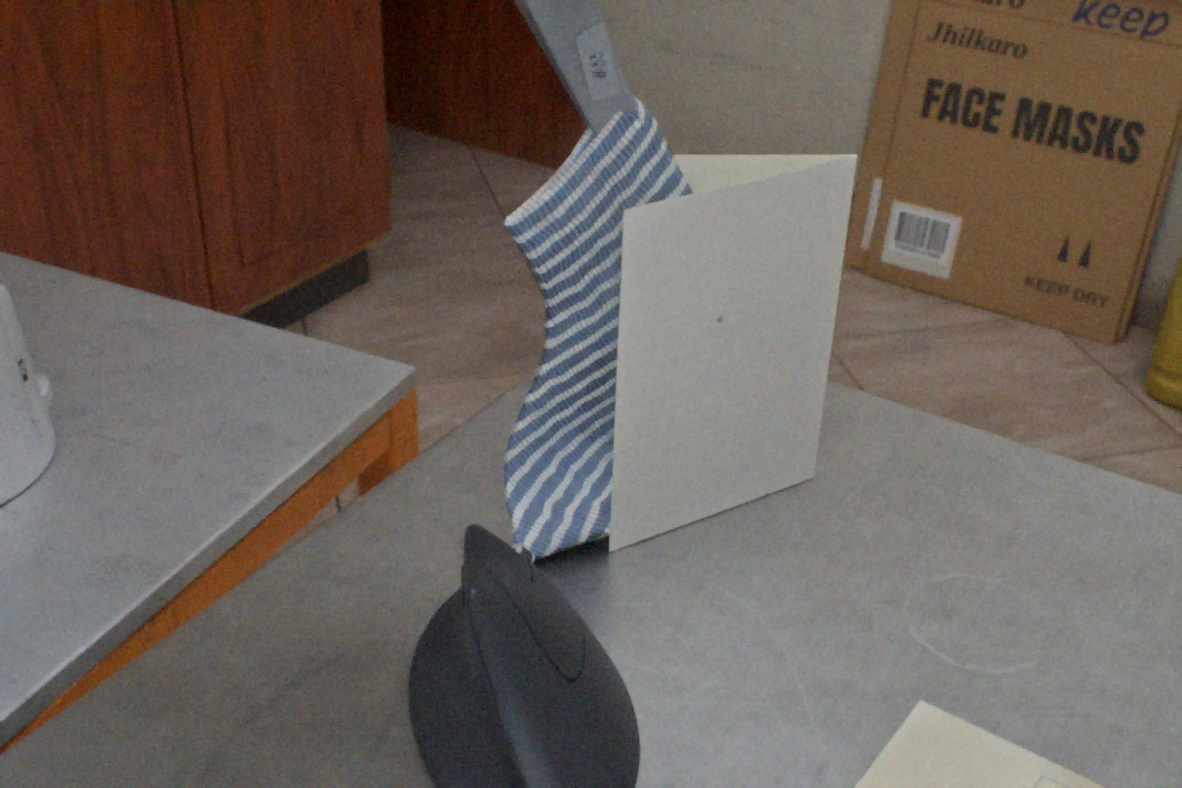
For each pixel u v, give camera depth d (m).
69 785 0.448
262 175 2.024
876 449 0.627
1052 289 2.310
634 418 0.530
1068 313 2.307
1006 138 2.283
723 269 0.519
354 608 0.525
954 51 2.289
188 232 1.939
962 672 0.504
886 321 2.339
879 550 0.564
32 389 0.806
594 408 0.561
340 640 0.510
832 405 0.658
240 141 1.966
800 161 0.529
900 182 2.400
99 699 0.481
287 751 0.463
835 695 0.492
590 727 0.446
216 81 1.898
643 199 0.505
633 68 2.697
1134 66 2.149
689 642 0.514
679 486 0.562
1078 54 2.188
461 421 2.041
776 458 0.586
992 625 0.526
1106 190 2.221
